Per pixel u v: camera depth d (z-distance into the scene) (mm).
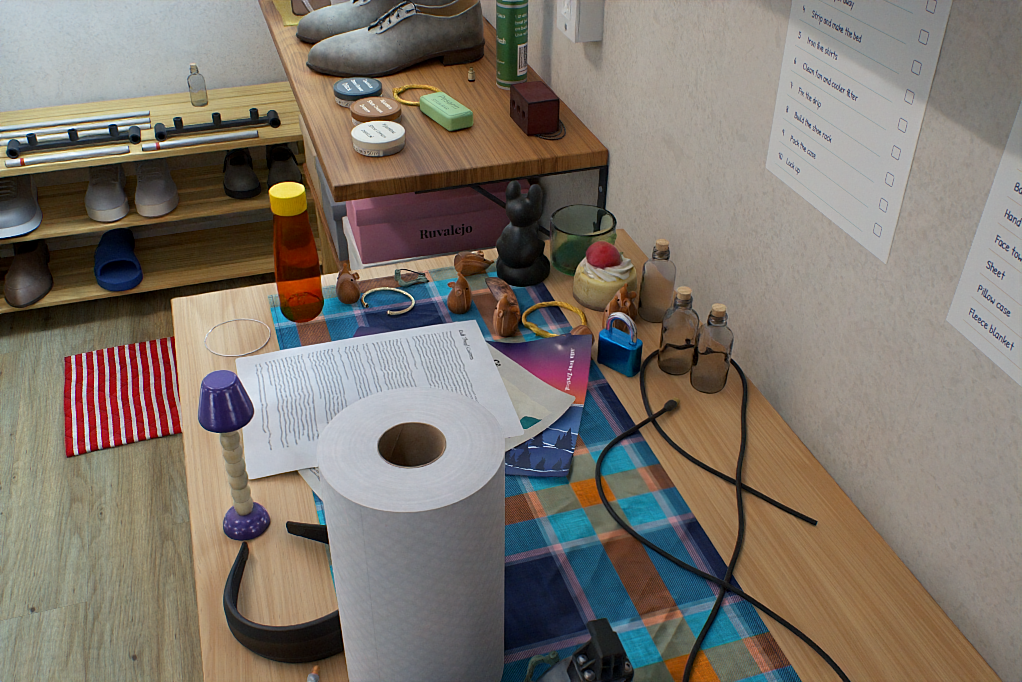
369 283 1253
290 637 777
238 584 853
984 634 840
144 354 2355
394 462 694
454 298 1186
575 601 849
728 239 1147
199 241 2641
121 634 1720
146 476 2037
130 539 1897
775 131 1012
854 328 942
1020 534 779
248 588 859
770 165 1032
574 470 980
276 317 1190
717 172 1145
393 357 1122
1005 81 713
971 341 792
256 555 889
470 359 1123
